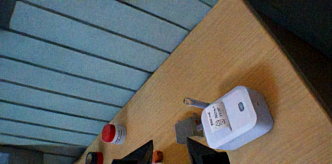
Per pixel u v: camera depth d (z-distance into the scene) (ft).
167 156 2.169
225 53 1.992
